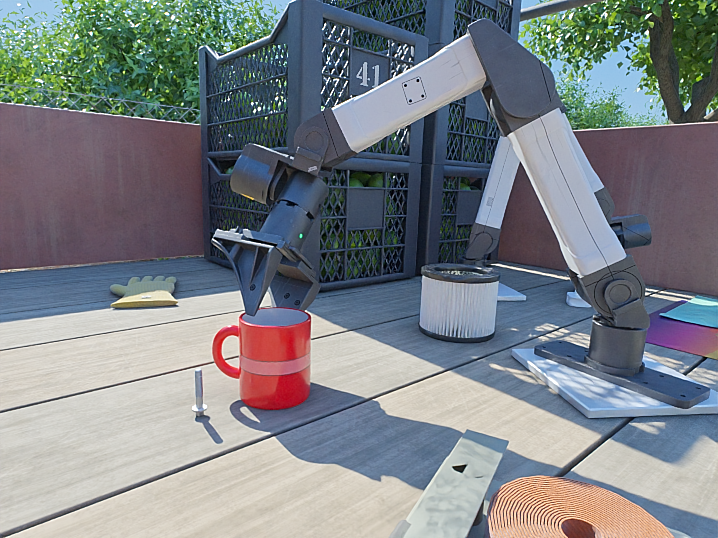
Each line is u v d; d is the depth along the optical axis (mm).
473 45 533
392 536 275
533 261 1512
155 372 591
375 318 864
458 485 324
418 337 764
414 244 1210
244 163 608
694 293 1186
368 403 529
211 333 747
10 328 736
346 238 1060
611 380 579
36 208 1168
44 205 1178
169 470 396
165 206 1373
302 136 575
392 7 1299
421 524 285
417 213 1197
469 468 344
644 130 1238
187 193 1410
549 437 470
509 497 323
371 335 766
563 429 487
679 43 7470
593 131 1334
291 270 589
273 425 474
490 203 1050
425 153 1221
